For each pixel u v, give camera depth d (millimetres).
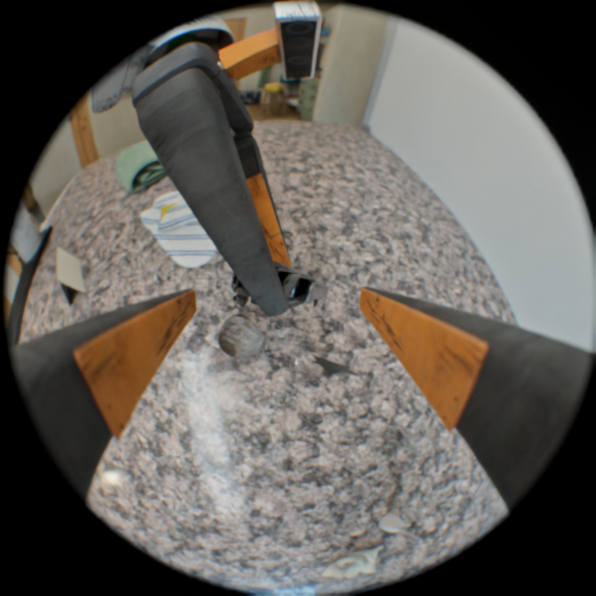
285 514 190
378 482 222
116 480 158
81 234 348
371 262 399
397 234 451
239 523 174
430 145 542
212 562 122
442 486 214
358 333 327
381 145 733
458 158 462
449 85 341
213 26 52
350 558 141
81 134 639
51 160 628
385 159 657
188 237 369
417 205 532
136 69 58
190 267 342
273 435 245
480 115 313
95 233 354
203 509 176
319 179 513
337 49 743
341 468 231
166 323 70
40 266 284
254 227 88
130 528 115
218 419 244
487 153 360
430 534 164
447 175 527
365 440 253
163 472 191
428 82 403
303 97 2157
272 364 290
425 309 62
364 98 1107
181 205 389
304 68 108
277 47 77
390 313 78
